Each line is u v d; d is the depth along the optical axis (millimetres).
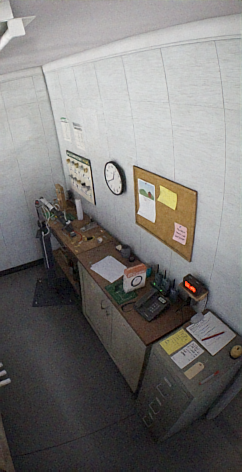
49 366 2239
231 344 948
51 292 3239
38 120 3351
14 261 3818
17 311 3104
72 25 921
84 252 2476
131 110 1761
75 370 2113
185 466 735
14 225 3666
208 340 1060
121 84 1770
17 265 3846
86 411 1653
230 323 1066
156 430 1126
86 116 2489
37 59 2209
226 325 1081
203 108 1107
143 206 1909
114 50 1677
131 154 1926
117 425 1419
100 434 1390
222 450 660
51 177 3577
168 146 1479
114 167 2174
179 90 1237
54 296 3184
